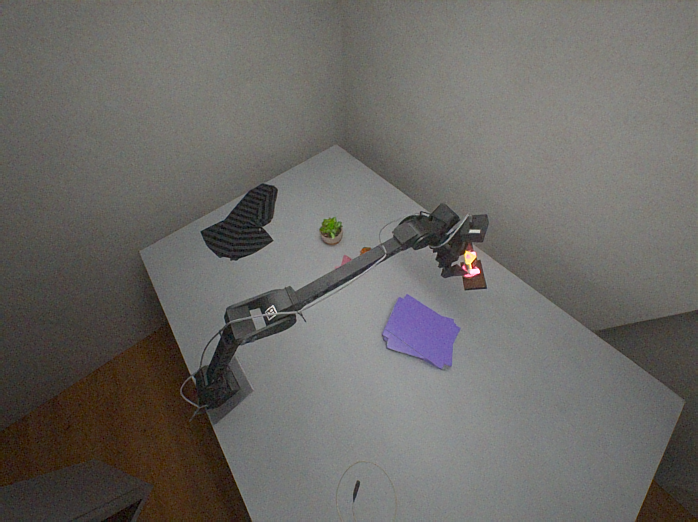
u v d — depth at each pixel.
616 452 0.686
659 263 0.732
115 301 1.384
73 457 1.403
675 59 0.514
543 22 0.633
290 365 0.836
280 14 0.972
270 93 1.156
